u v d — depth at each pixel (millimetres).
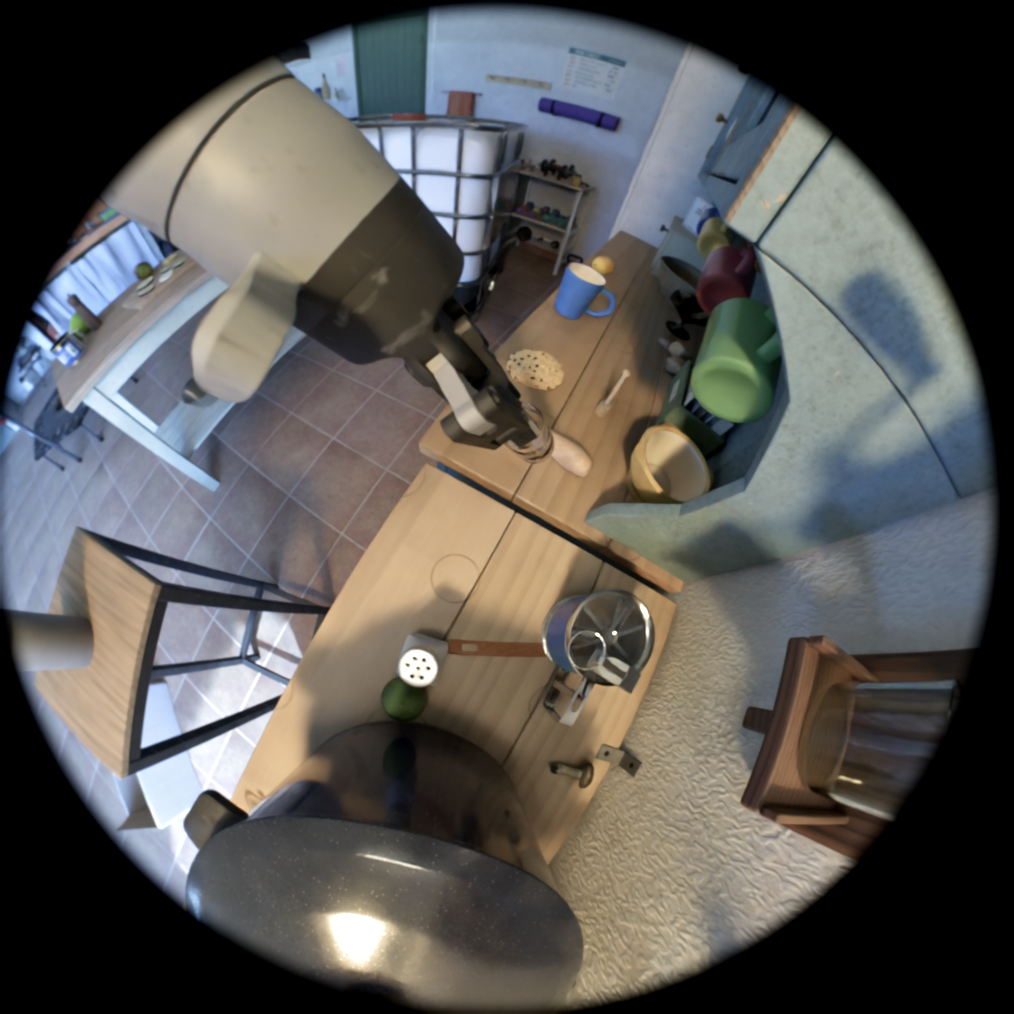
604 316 621
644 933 100
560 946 77
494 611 367
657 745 276
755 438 360
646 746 291
